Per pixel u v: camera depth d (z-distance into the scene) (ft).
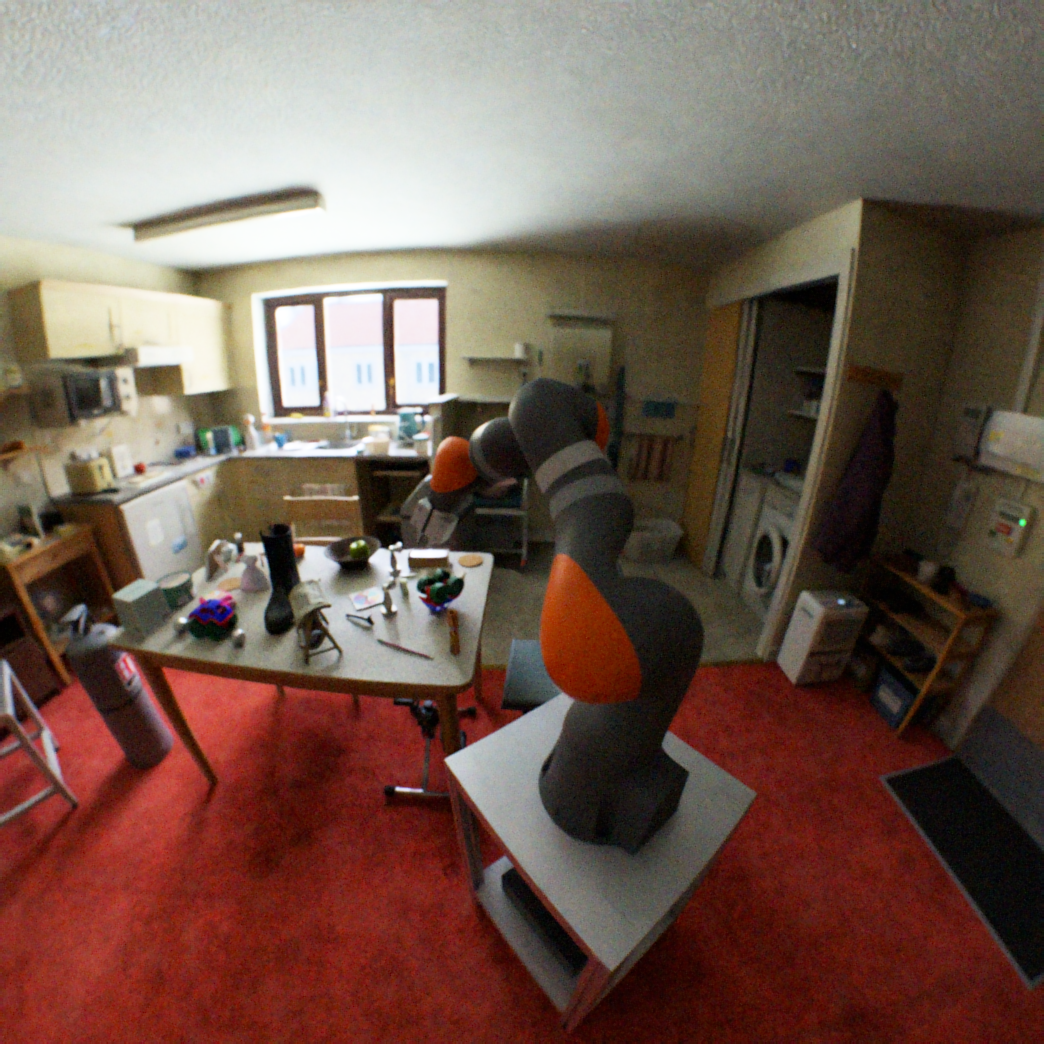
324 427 10.242
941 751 4.548
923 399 5.168
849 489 5.327
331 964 2.487
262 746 4.604
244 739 4.645
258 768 4.280
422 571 4.681
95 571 5.824
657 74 2.694
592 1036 2.162
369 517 9.760
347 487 8.935
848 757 4.739
